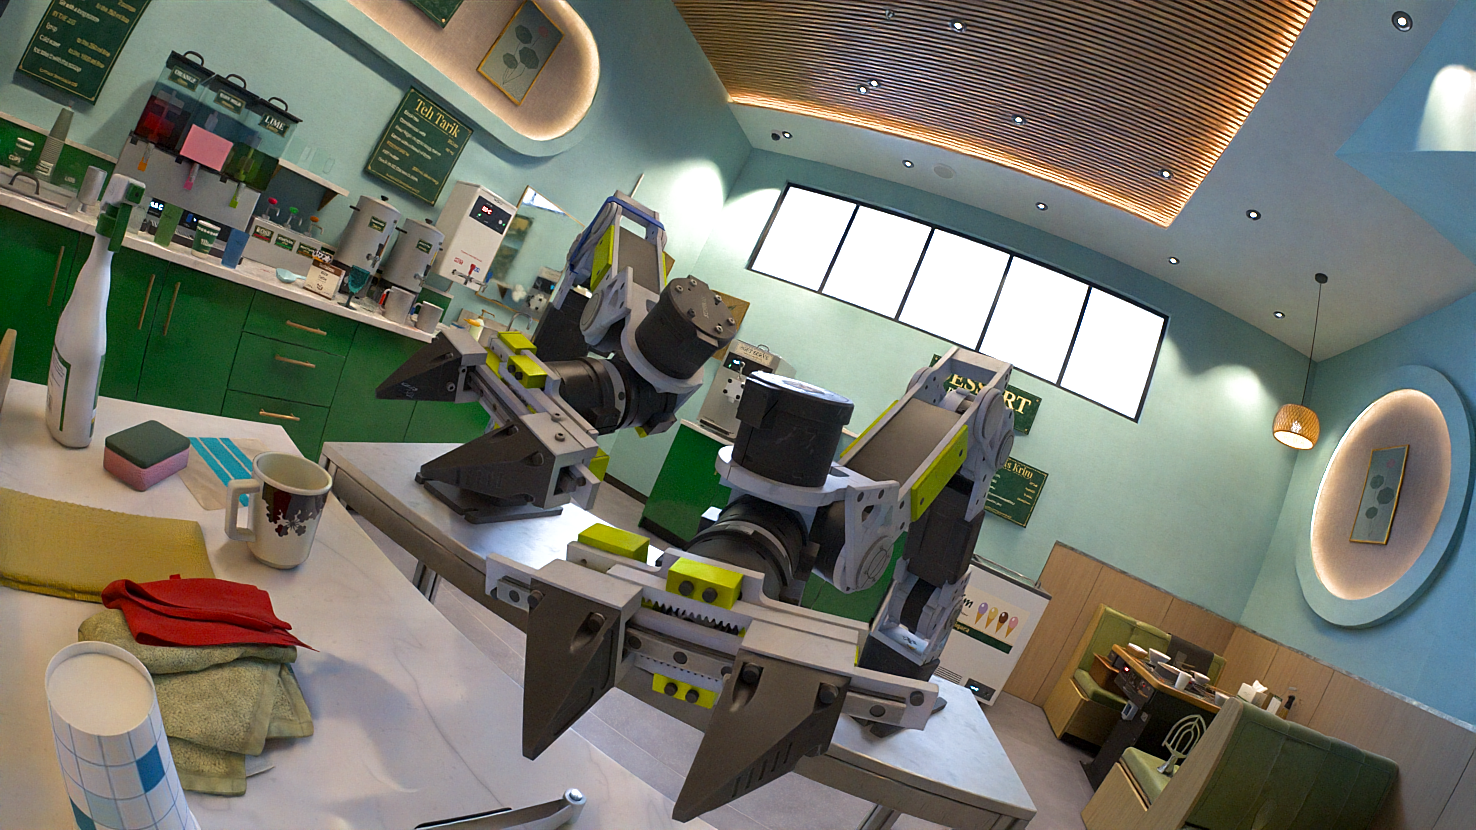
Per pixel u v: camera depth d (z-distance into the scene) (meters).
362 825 0.203
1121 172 2.763
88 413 0.266
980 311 4.021
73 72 0.560
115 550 0.218
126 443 0.294
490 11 2.077
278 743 0.214
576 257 0.639
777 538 0.292
